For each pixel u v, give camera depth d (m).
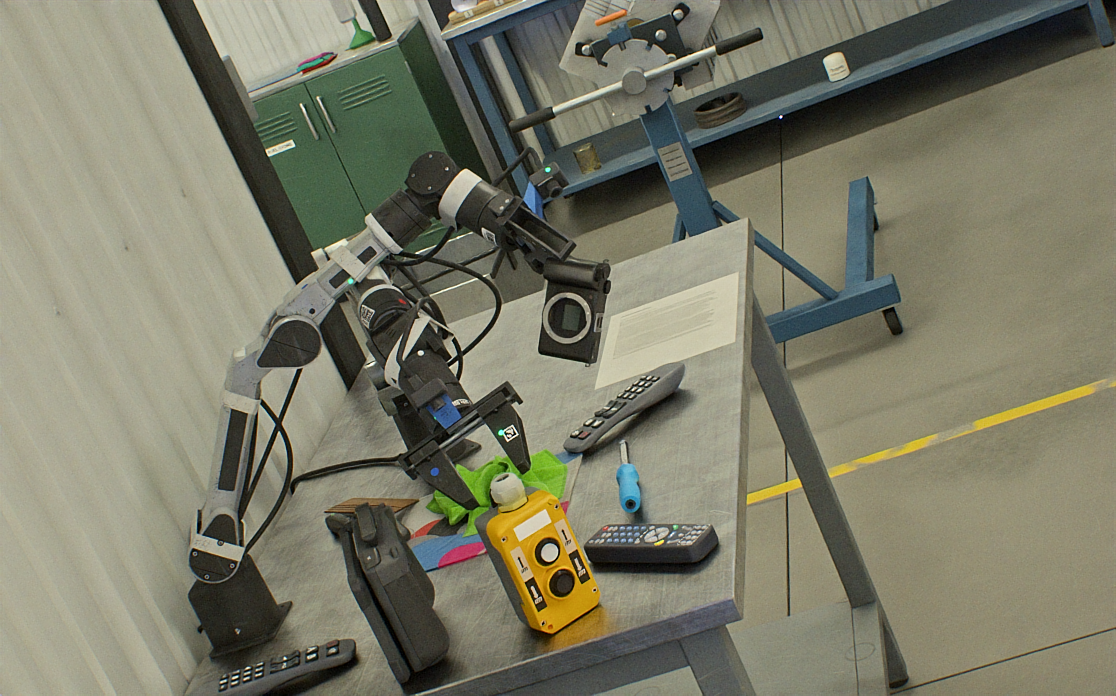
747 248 2.970
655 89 4.572
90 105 2.622
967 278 5.034
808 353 4.990
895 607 3.601
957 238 5.350
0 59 2.415
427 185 2.200
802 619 3.323
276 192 3.139
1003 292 4.843
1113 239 4.878
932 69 7.184
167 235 2.701
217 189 2.941
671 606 1.949
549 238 2.112
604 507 2.253
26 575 2.062
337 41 7.522
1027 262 4.968
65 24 2.618
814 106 7.379
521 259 6.234
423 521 2.437
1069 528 3.614
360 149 7.188
